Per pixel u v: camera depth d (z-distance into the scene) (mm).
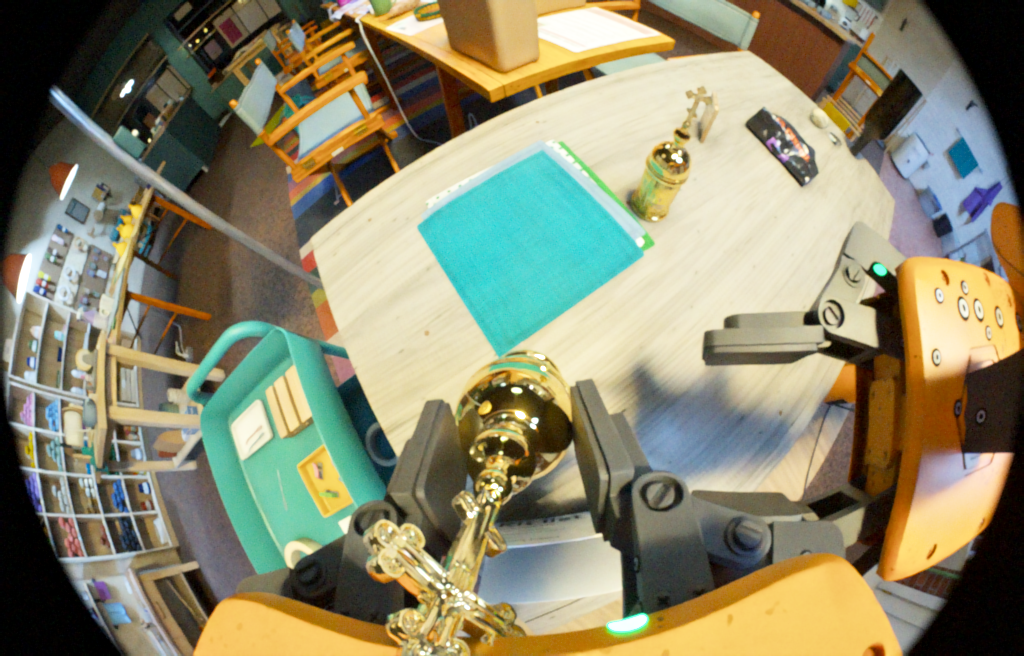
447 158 370
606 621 325
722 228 302
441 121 1408
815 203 297
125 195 1383
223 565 826
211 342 1238
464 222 332
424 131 1400
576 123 366
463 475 89
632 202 315
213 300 1324
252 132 1903
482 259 316
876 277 52
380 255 339
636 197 303
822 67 804
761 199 308
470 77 398
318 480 319
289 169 1518
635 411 264
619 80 392
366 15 678
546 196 330
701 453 243
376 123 858
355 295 329
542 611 213
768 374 252
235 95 2210
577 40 411
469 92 730
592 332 288
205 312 1313
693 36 1603
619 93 381
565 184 332
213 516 932
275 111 1926
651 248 305
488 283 308
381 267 334
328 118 954
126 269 611
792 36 833
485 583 164
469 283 312
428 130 1398
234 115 2325
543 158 346
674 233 307
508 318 296
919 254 818
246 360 308
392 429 283
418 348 303
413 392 291
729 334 71
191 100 1525
